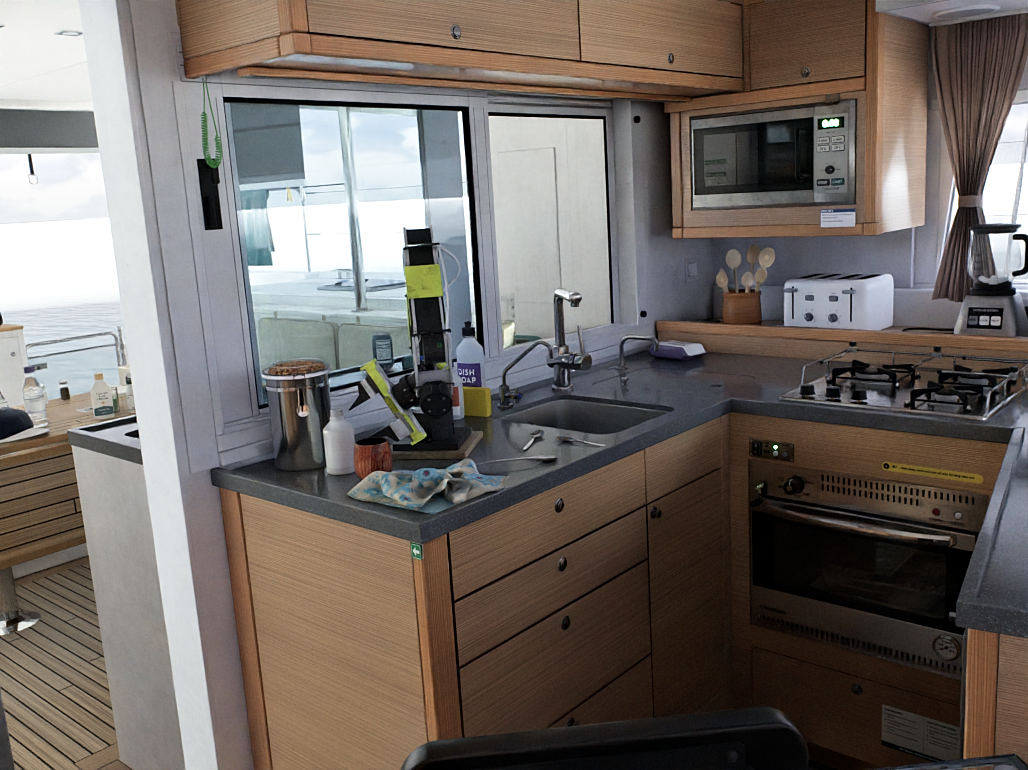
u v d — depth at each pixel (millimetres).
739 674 2449
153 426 1922
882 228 2653
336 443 1888
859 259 3076
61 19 3230
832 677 2276
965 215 2774
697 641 2304
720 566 2362
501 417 2367
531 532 1783
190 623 1975
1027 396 2210
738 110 2815
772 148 2764
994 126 2691
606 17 2259
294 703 1931
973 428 1947
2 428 3161
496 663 1737
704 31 2595
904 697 2166
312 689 1876
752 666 2426
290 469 1948
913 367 2328
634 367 2849
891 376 2361
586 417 2488
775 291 3270
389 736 1735
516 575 1760
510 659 1767
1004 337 2464
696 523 2253
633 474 2030
